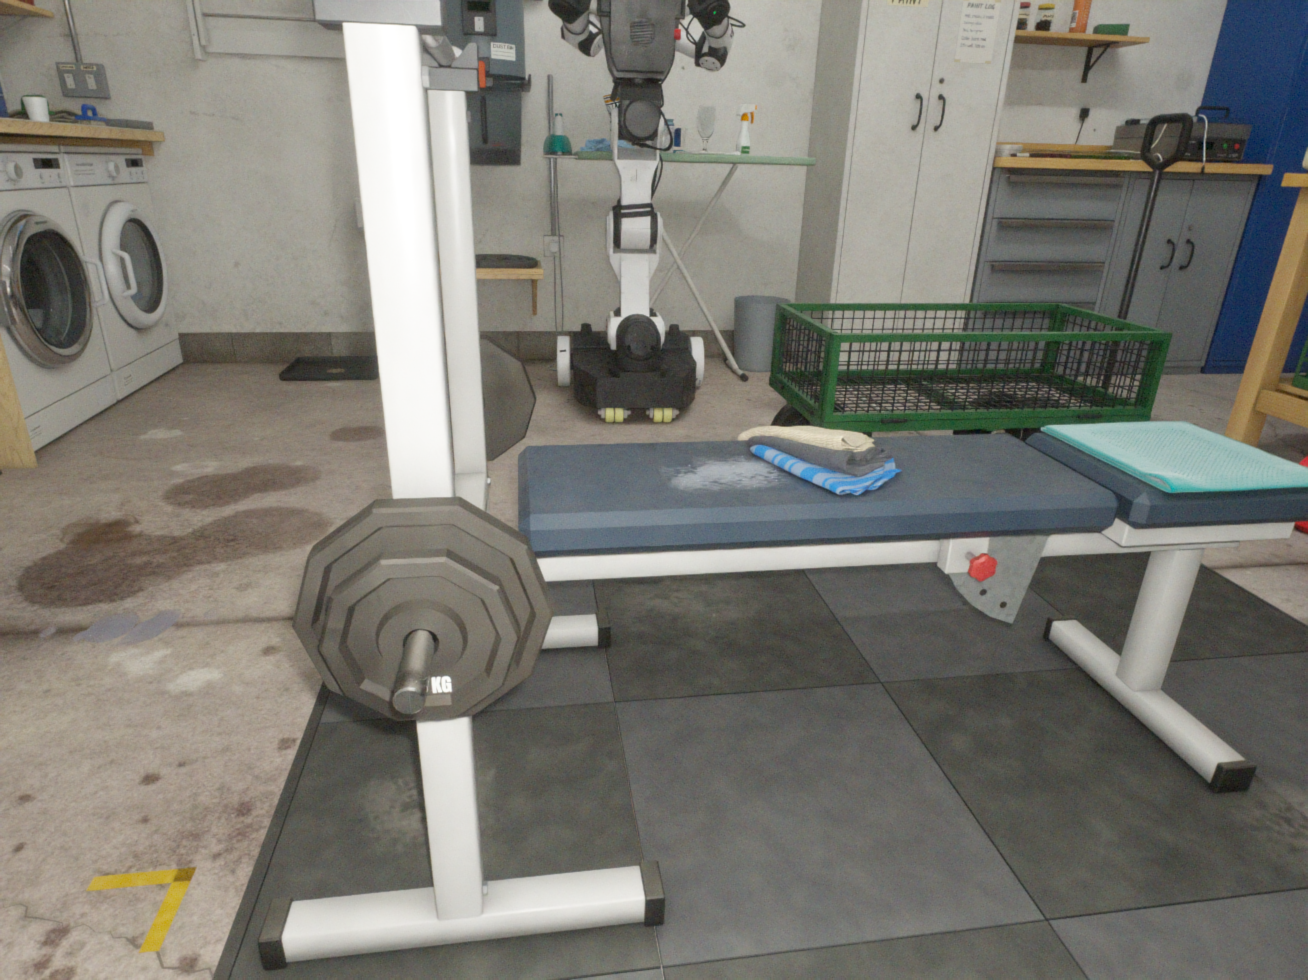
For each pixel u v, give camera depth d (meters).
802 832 1.102
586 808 1.133
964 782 1.200
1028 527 1.048
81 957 0.912
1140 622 1.327
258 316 3.470
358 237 3.411
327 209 3.352
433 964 0.908
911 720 1.332
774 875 1.034
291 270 3.420
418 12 0.581
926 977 0.908
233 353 3.517
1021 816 1.139
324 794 1.146
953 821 1.127
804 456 1.113
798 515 0.995
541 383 3.319
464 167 1.163
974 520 1.032
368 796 1.144
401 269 0.641
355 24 0.574
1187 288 3.580
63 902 0.978
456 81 1.125
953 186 3.253
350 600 0.654
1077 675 1.464
